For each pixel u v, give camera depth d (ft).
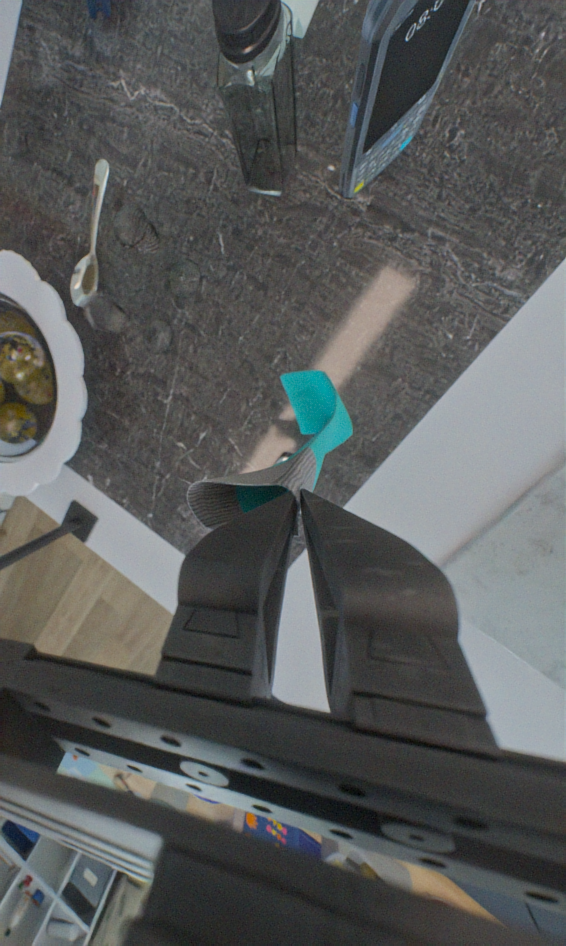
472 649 1.398
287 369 1.366
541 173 0.992
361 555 0.238
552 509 1.154
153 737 0.199
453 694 0.170
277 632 0.337
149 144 1.333
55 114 1.428
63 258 1.580
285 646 1.702
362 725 0.170
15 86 1.456
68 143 1.439
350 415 1.329
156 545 1.820
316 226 1.212
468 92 1.002
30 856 7.231
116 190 1.420
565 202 0.990
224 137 1.241
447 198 1.075
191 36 1.199
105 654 6.448
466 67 0.991
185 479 1.651
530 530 1.190
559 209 0.998
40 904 6.936
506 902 2.112
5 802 0.187
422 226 1.113
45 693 0.216
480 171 1.035
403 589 0.201
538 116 0.967
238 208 1.282
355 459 1.363
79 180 1.463
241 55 0.738
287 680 1.749
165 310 1.476
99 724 0.216
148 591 1.920
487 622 1.313
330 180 1.166
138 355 1.573
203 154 1.277
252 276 1.324
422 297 1.160
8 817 0.249
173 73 1.245
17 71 1.437
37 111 1.450
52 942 7.022
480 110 1.003
